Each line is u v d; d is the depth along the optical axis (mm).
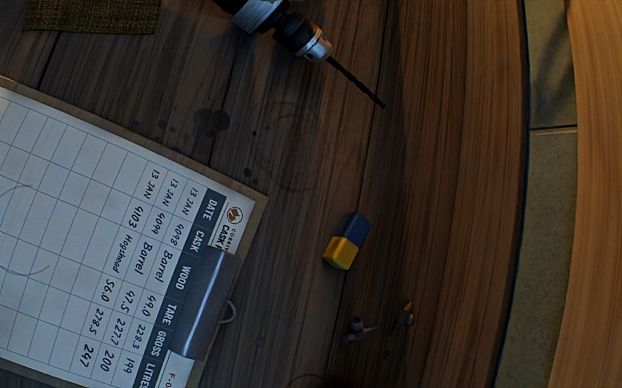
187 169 381
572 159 421
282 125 425
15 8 282
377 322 511
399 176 503
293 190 439
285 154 430
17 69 298
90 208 346
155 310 384
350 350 497
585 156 386
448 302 539
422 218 527
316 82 436
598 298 364
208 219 397
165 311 388
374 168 484
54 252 336
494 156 496
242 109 403
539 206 463
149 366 386
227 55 388
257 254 429
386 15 473
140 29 343
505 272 469
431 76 514
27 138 311
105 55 335
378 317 511
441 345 538
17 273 322
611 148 354
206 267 394
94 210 348
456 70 537
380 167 488
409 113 501
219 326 416
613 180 354
